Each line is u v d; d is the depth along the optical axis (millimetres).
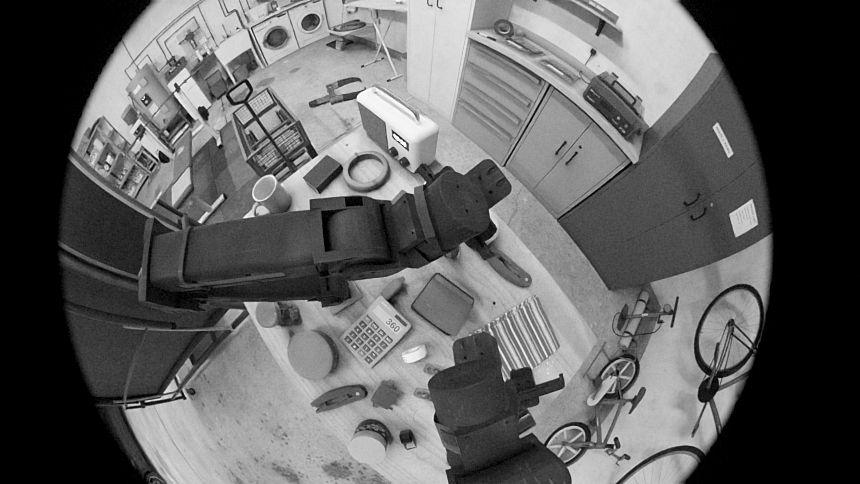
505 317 467
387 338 446
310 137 1697
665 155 488
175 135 1779
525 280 485
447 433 126
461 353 216
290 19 1773
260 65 2141
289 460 915
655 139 529
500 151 1521
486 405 122
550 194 1391
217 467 694
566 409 1076
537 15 733
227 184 1556
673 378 548
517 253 527
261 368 1140
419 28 1116
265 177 477
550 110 950
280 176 1575
